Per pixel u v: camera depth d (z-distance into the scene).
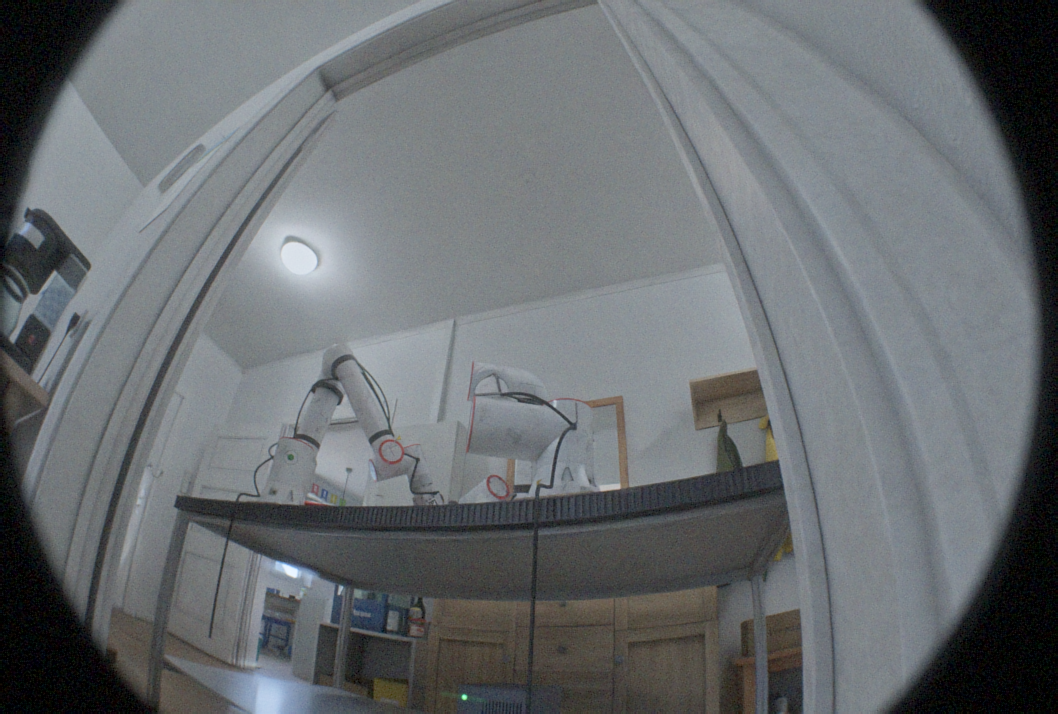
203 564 2.730
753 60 0.299
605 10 0.868
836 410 0.163
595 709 1.314
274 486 1.114
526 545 0.990
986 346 0.111
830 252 0.177
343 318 3.530
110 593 0.481
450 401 3.053
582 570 1.226
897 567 0.099
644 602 1.539
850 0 0.203
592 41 1.861
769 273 0.248
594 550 1.017
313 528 0.954
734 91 0.272
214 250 0.889
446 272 3.109
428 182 2.552
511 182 2.538
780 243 0.211
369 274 3.145
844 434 0.154
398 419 3.117
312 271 3.132
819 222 0.183
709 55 0.320
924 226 0.153
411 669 1.639
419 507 0.848
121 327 0.629
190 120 2.097
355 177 2.519
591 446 0.915
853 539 0.141
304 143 1.263
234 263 0.992
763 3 0.362
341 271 3.128
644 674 1.353
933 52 0.142
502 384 1.179
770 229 0.224
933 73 0.152
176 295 0.762
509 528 0.785
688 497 0.673
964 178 0.159
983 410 0.101
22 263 0.535
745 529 0.911
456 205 2.677
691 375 2.541
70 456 0.471
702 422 2.327
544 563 1.151
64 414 0.484
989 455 0.092
